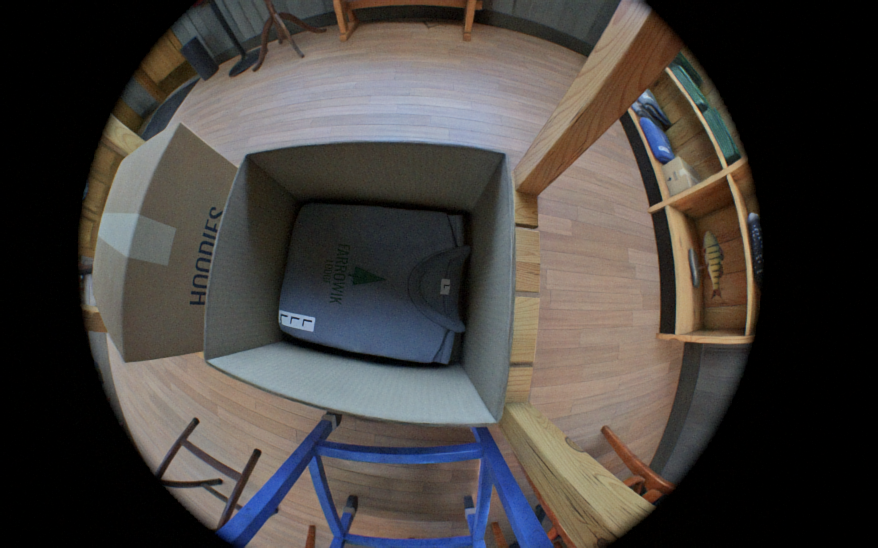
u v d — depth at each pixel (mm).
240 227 222
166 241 164
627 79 112
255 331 257
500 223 211
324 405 156
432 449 344
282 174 263
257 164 232
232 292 214
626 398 502
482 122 707
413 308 306
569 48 890
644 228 629
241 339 226
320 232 319
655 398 484
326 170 257
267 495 157
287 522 390
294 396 158
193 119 810
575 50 884
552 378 537
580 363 542
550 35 848
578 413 507
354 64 800
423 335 295
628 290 582
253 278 255
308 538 316
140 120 959
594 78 143
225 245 199
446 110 719
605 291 584
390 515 436
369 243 320
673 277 511
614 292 583
